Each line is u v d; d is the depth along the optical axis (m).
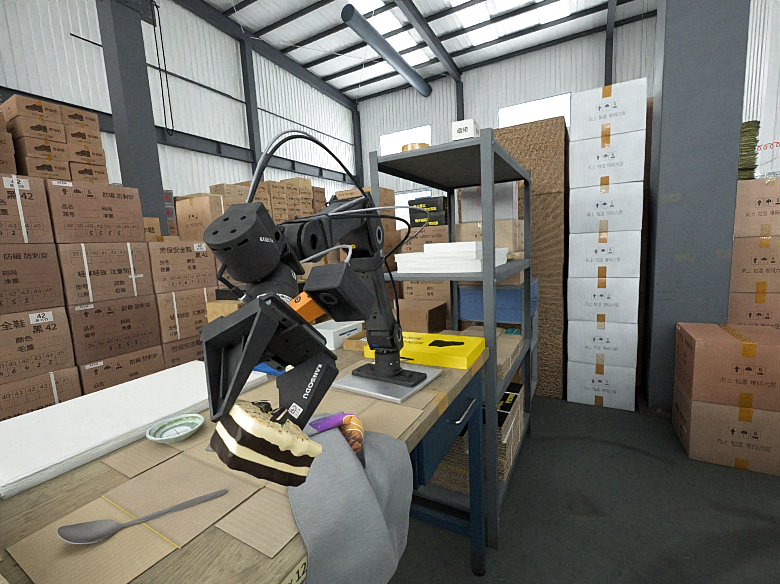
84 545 0.431
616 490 1.598
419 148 1.254
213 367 0.319
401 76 17.109
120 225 1.974
